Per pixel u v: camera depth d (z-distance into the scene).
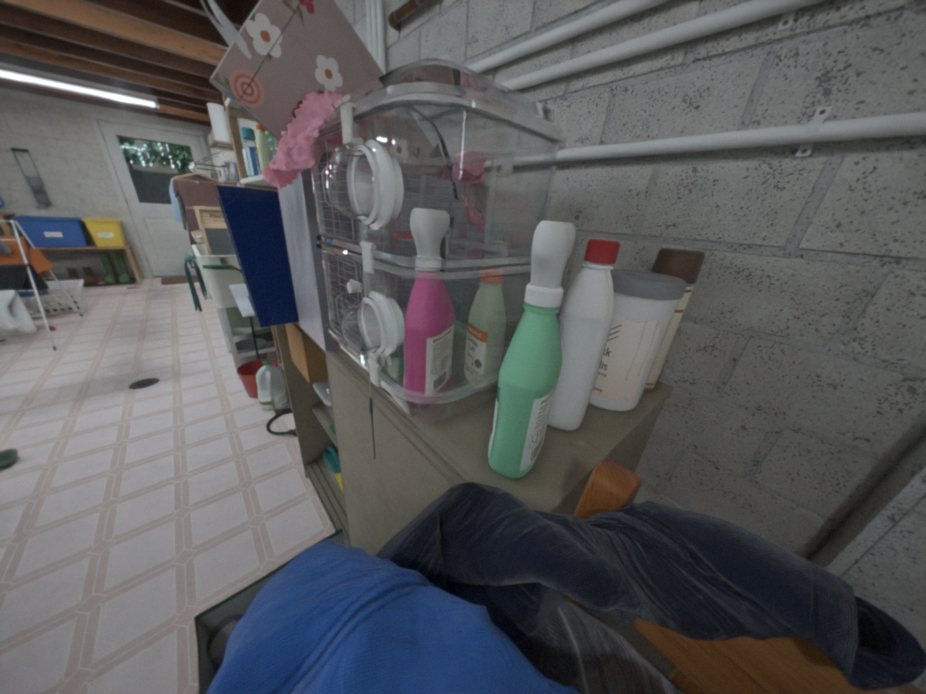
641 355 0.417
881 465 0.392
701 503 0.561
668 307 0.392
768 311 0.437
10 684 0.764
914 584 0.359
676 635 0.209
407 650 0.125
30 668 0.791
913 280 0.344
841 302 0.386
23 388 1.875
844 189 0.364
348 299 0.575
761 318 0.445
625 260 0.564
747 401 0.478
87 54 2.346
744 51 0.401
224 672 0.120
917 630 0.364
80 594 0.942
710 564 0.176
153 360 2.293
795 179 0.391
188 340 2.651
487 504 0.194
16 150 3.417
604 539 0.192
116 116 3.813
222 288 1.873
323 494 1.238
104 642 0.846
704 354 0.505
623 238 0.563
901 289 0.351
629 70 0.495
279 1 0.391
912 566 0.357
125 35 1.971
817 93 0.362
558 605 0.175
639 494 0.648
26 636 0.847
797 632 0.152
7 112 3.332
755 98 0.403
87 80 2.835
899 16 0.317
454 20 0.728
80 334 2.621
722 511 0.538
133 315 3.105
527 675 0.123
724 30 0.407
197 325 2.973
